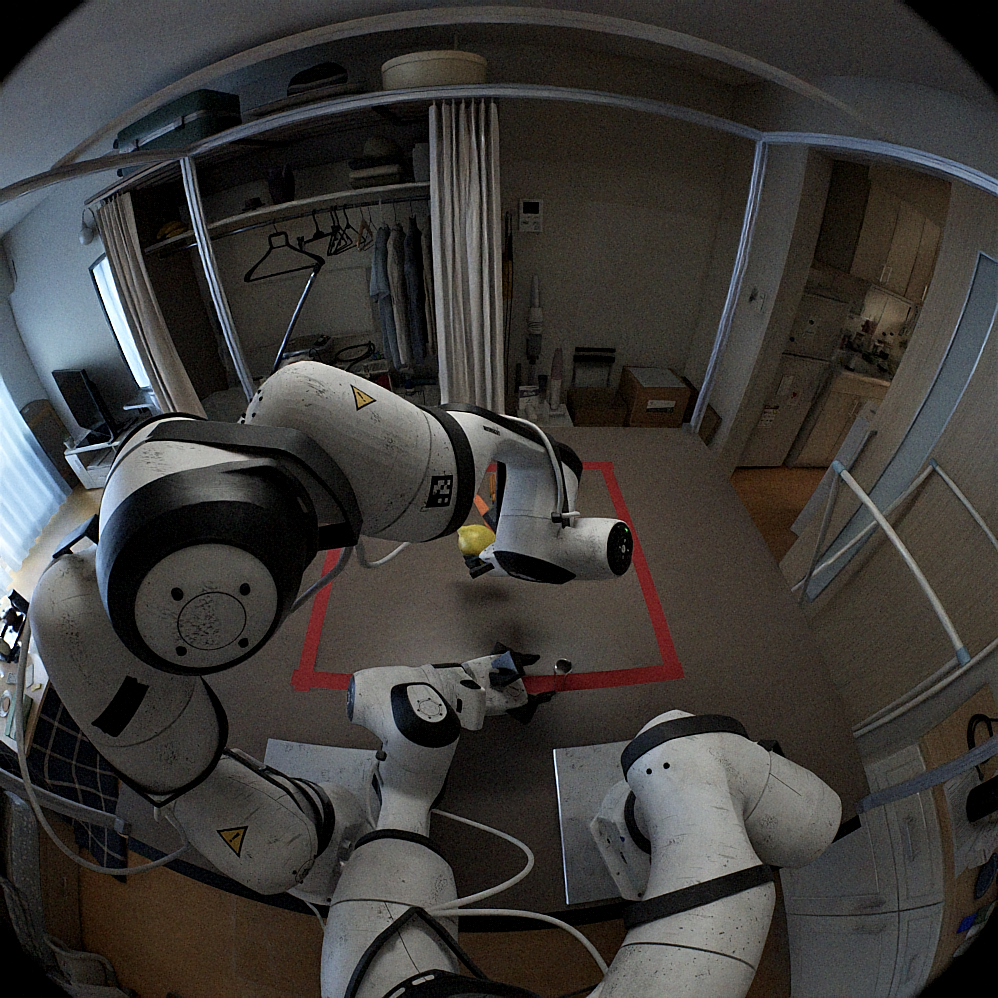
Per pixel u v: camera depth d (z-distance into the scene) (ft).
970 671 1.926
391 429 0.810
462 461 0.994
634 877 1.378
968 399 2.003
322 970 0.473
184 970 1.569
